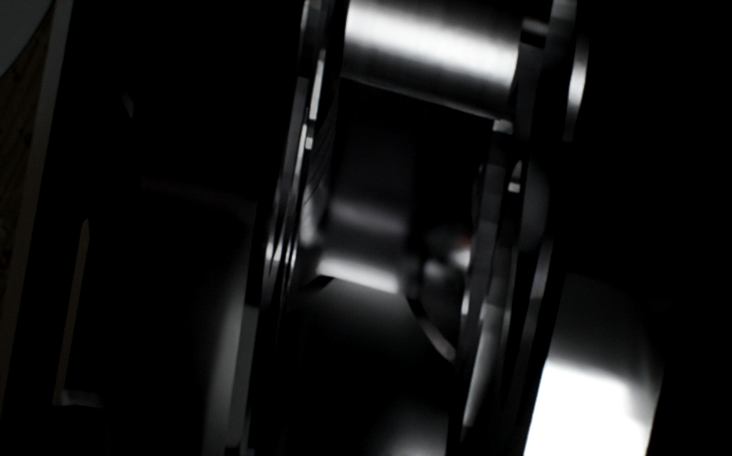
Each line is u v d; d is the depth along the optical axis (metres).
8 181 0.388
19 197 0.391
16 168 0.388
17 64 0.379
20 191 0.391
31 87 0.383
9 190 0.389
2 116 0.382
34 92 0.384
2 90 0.379
